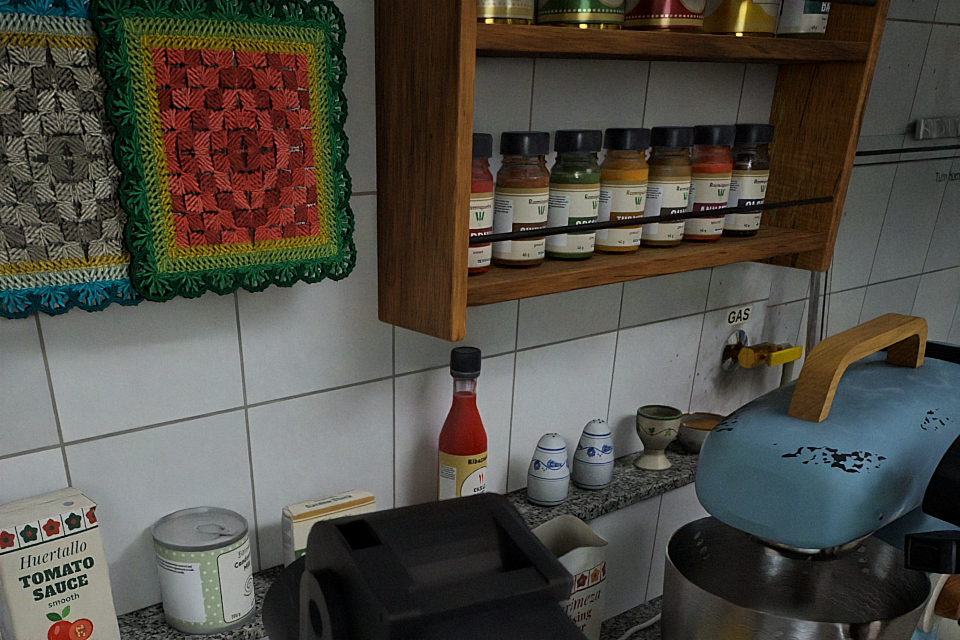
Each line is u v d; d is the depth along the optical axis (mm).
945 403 682
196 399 703
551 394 944
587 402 984
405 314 740
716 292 1042
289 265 654
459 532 276
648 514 1014
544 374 926
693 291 1016
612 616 1054
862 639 668
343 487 826
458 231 667
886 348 777
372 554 262
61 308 580
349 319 758
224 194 608
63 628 647
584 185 766
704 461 684
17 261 553
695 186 874
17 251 550
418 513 282
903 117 1127
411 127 667
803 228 980
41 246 557
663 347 1024
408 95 660
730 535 840
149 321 656
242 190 612
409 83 655
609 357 976
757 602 868
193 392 699
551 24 702
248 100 592
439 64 626
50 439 647
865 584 802
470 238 684
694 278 1008
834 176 939
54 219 556
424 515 281
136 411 677
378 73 678
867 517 633
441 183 661
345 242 674
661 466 1019
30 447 641
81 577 640
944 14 1092
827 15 863
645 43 706
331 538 275
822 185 951
